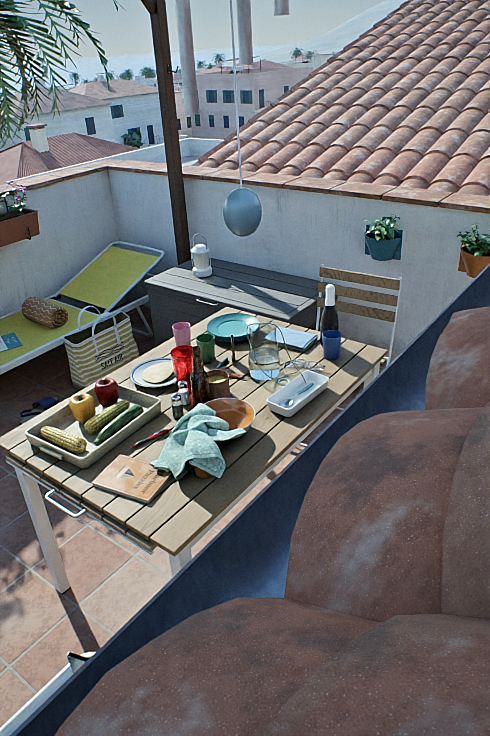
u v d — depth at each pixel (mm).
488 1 6645
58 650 1947
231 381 2035
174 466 1566
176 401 1815
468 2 6825
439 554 274
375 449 356
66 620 2052
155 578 2200
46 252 3890
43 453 1728
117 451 1718
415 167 4103
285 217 3348
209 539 2362
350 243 3157
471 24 6160
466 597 245
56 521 2496
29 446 1762
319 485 353
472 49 5677
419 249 2924
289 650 235
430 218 2818
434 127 4467
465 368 463
